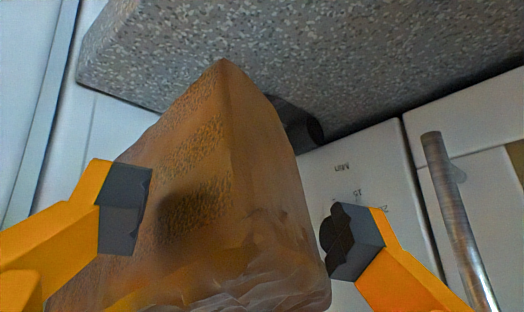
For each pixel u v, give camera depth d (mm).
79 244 74
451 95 246
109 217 76
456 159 233
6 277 56
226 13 186
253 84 112
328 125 313
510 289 197
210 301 84
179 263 77
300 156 332
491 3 193
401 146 262
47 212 68
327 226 106
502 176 212
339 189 290
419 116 258
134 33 196
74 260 75
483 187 217
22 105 213
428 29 207
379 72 243
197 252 74
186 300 77
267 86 250
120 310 90
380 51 222
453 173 196
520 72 221
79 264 78
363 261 95
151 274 84
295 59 224
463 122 235
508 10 199
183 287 77
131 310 87
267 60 223
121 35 197
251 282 79
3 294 54
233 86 97
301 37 206
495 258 204
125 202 76
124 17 187
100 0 280
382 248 91
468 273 174
